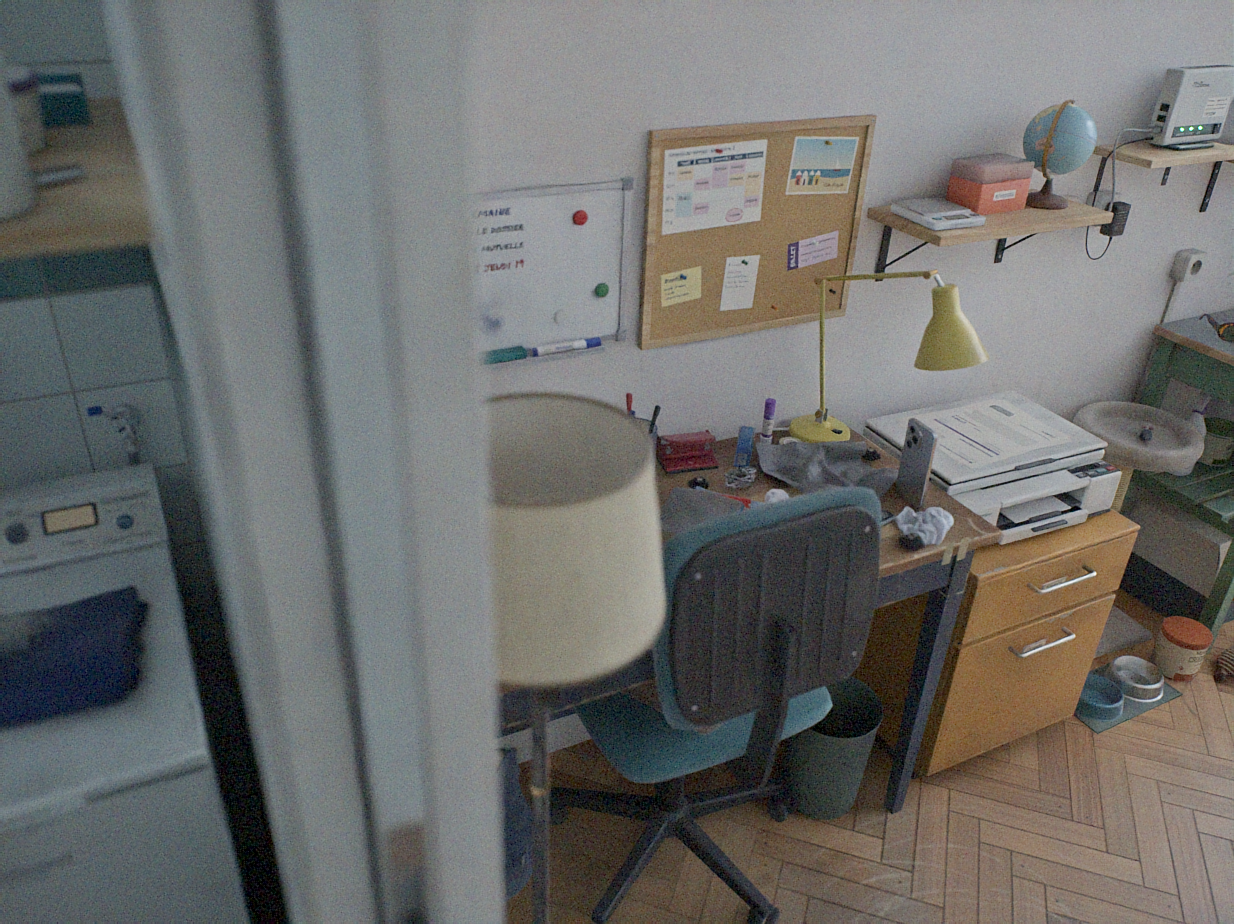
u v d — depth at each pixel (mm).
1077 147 1914
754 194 1818
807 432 2044
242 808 1950
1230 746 2352
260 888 1933
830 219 1924
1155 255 2446
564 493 1144
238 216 449
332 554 581
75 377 1443
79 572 1346
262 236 458
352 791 642
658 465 1948
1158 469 2345
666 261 1800
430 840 679
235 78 423
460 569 598
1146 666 2544
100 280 1398
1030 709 2225
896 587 1759
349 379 497
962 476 1936
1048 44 1984
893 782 2112
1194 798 2209
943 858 2048
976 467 1964
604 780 2202
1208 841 2107
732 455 1993
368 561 552
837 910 1934
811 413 2163
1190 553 2666
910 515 1781
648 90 1645
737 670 1472
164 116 425
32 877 1052
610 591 934
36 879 1055
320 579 557
